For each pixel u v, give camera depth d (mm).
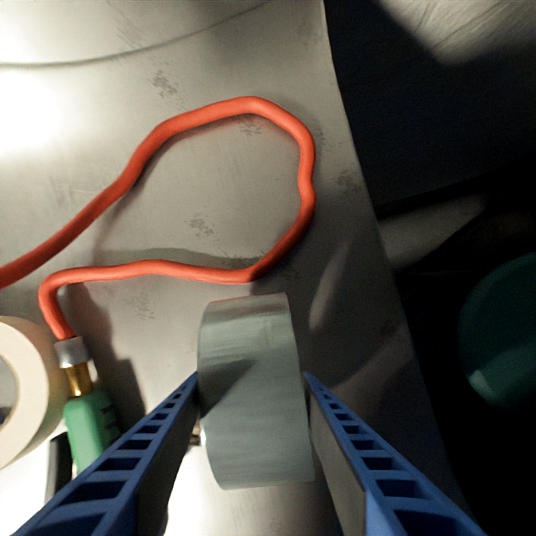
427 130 581
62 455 237
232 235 253
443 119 560
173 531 247
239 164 255
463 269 1108
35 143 267
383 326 242
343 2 303
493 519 856
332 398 127
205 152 258
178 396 131
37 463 256
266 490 243
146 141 249
